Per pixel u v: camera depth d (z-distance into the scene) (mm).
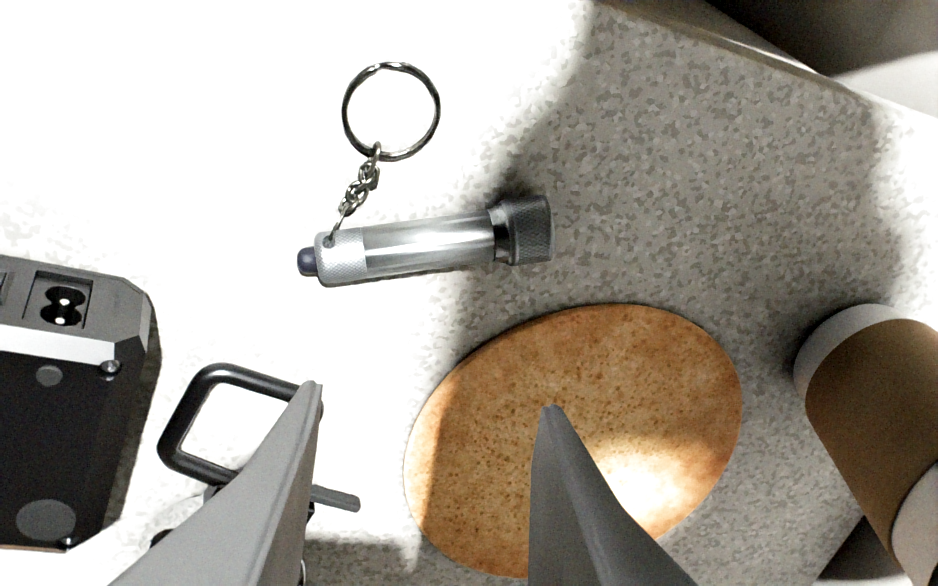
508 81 241
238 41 220
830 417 289
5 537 237
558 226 268
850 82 449
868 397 276
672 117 258
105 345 217
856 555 388
